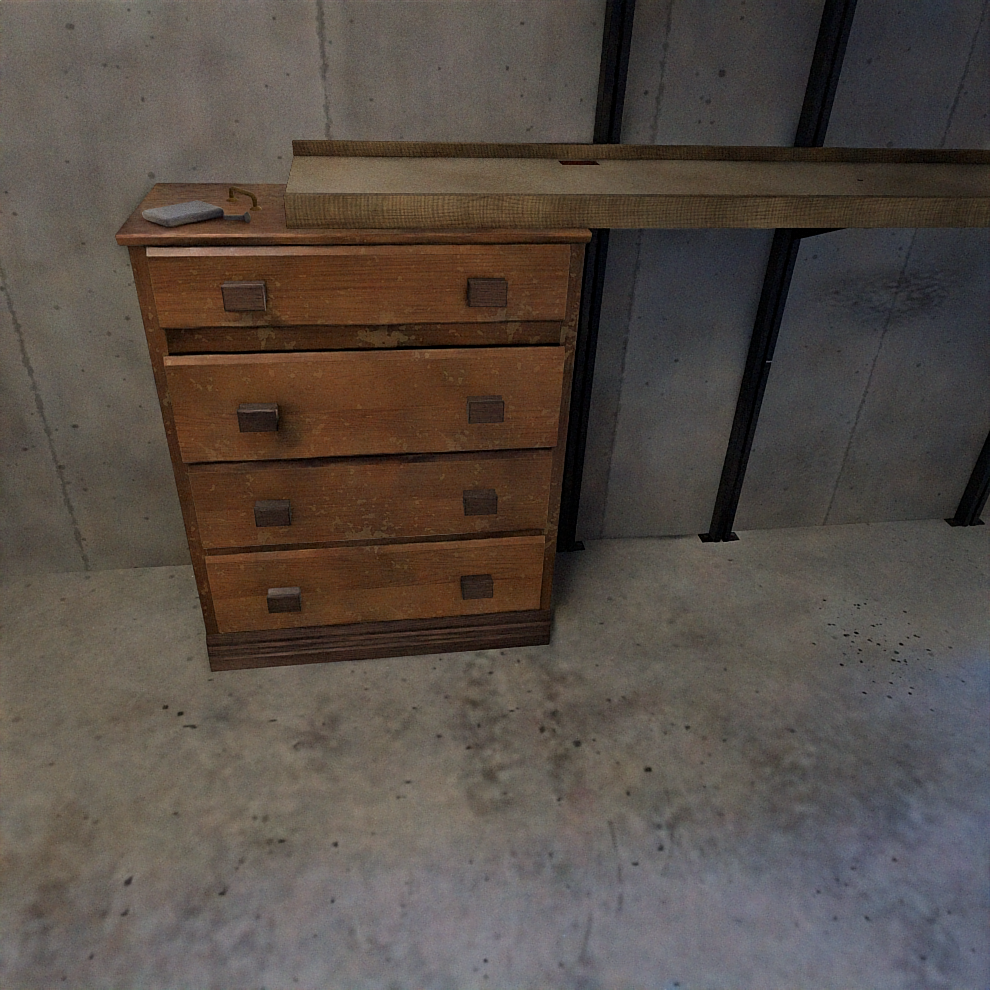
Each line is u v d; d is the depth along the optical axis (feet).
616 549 6.751
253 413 4.303
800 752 5.071
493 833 4.516
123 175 4.812
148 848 4.357
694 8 4.802
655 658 5.708
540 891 4.246
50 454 5.687
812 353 6.199
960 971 3.987
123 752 4.866
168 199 4.433
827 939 4.094
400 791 4.718
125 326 5.290
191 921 4.041
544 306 4.419
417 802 4.662
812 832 4.601
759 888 4.308
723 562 6.662
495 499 4.927
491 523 5.147
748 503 6.895
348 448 4.620
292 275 4.121
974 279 6.070
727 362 6.127
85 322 5.237
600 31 4.791
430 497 4.971
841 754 5.070
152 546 6.218
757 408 6.218
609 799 4.730
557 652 5.718
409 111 4.864
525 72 4.847
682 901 4.231
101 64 4.497
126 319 5.267
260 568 5.060
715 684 5.524
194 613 5.901
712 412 6.347
